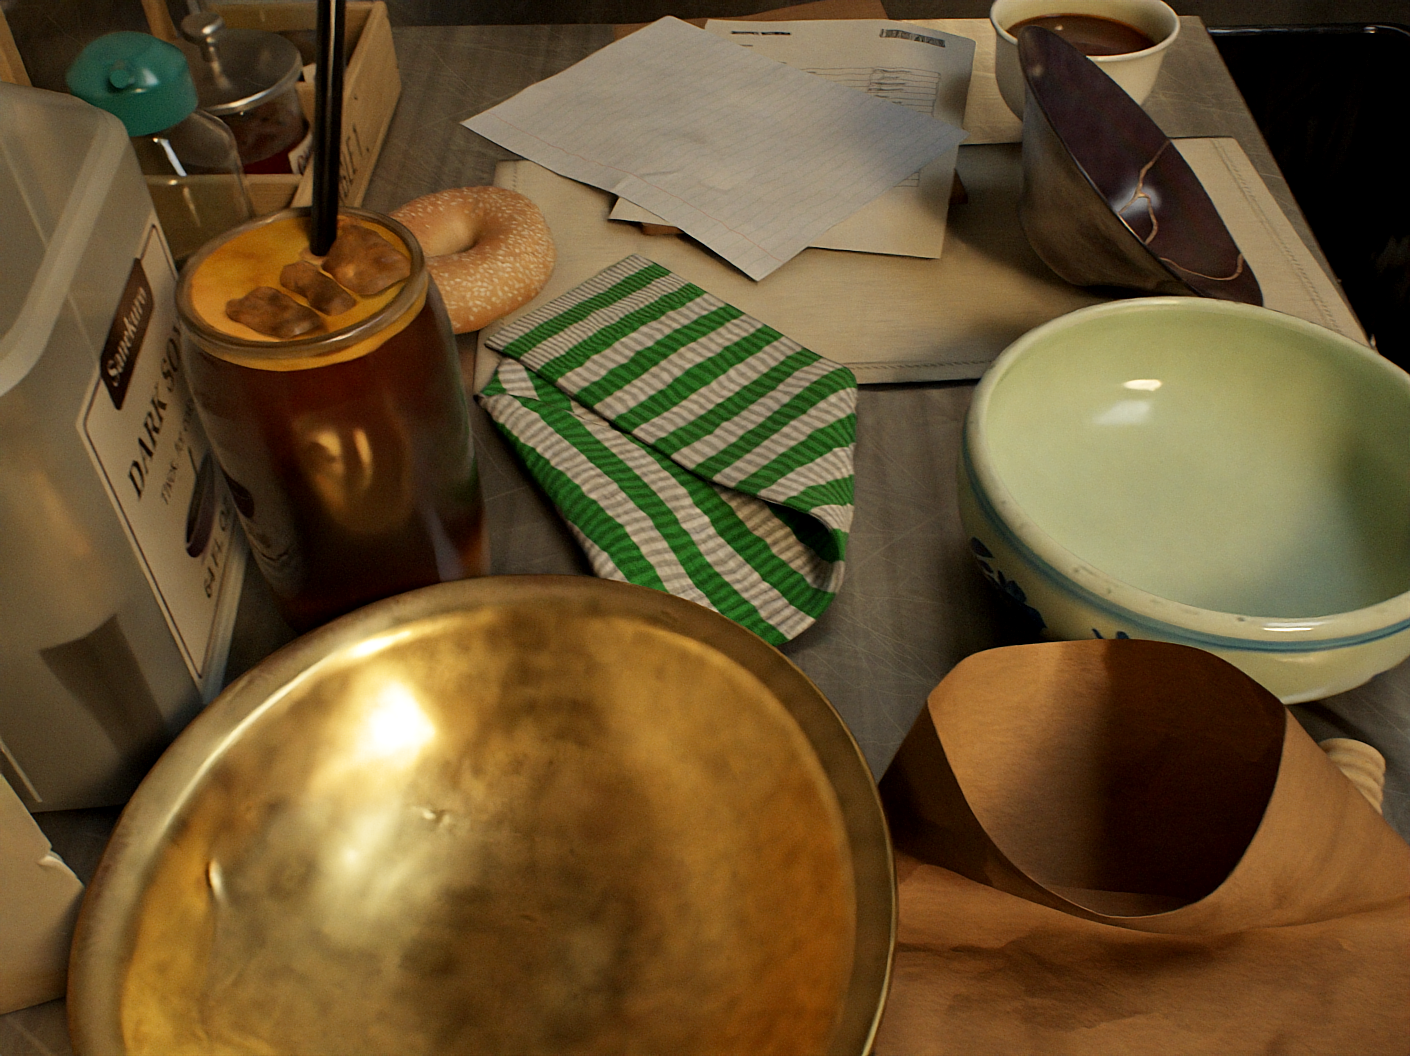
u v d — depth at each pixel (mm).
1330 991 346
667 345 545
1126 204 596
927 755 350
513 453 518
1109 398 500
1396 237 1241
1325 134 1315
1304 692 391
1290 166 1338
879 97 678
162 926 339
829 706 367
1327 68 1268
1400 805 401
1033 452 486
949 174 623
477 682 401
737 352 545
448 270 553
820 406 510
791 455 488
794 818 359
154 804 353
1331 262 1361
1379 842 333
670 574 459
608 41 751
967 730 390
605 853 387
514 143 676
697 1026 344
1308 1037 337
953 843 343
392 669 395
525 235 568
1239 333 484
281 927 361
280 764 377
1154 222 593
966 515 433
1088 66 591
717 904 367
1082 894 361
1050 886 368
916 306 572
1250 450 488
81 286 541
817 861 347
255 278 375
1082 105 588
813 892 344
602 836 389
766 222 606
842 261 597
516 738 400
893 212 607
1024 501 472
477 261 556
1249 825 376
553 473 489
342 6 353
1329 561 452
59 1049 359
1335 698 429
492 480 508
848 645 448
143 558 369
